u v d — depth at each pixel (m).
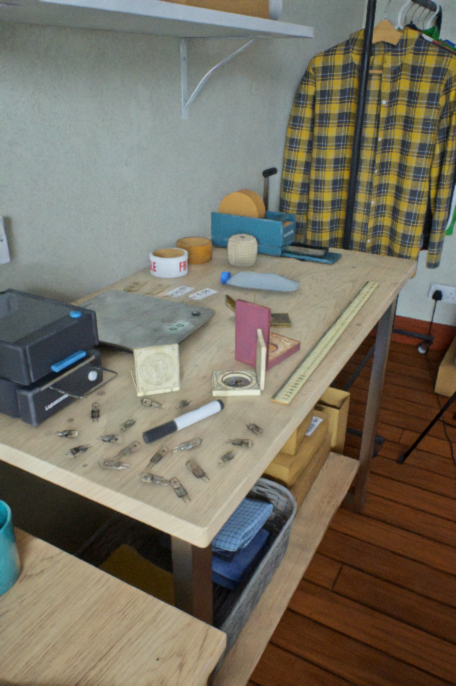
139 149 1.328
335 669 1.360
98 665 0.599
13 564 0.679
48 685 0.579
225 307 1.189
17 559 0.690
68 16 0.838
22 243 1.081
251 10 1.110
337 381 2.615
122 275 1.379
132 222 1.367
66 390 0.817
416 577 1.608
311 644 1.418
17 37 0.971
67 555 0.733
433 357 2.842
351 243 1.990
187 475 0.697
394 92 1.692
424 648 1.411
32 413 0.769
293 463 1.499
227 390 0.864
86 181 1.197
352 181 1.715
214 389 0.867
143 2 0.800
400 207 1.805
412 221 1.793
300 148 1.897
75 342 0.813
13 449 0.743
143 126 1.323
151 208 1.422
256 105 1.795
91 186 1.213
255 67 1.734
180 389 0.884
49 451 0.739
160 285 1.303
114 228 1.312
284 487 1.422
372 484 1.967
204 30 1.118
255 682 1.334
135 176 1.338
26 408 0.769
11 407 0.787
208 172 1.627
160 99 1.356
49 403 0.791
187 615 0.654
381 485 1.963
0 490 1.176
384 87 1.673
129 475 0.696
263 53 1.759
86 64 1.123
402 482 1.980
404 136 1.731
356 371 2.392
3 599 0.672
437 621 1.480
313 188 1.923
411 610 1.510
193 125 1.506
